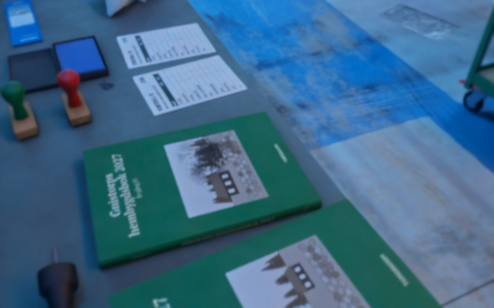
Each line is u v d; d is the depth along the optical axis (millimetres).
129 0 923
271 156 579
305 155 600
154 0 939
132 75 738
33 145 616
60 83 617
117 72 745
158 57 777
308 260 419
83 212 531
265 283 402
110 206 519
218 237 504
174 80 727
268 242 433
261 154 581
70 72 621
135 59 773
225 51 793
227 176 553
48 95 699
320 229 444
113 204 522
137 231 494
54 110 671
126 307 386
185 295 393
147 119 656
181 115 662
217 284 401
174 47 802
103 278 468
